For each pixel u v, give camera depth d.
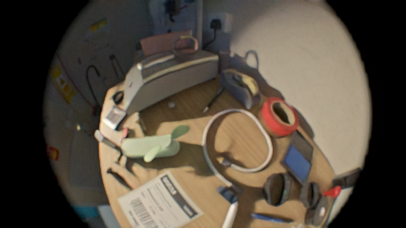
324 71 0.102
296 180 0.122
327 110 0.128
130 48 0.960
